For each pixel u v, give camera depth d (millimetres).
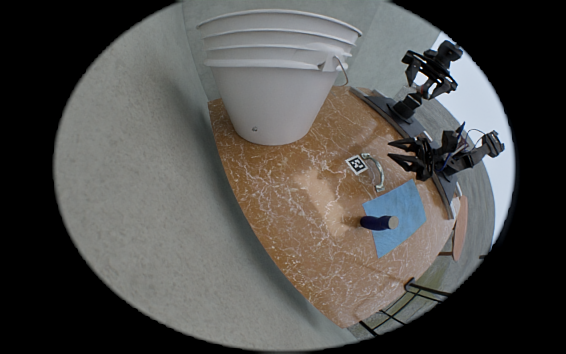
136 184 81
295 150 380
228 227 287
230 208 404
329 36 77
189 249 107
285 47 93
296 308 183
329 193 327
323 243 263
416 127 499
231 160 347
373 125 489
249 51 102
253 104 213
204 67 564
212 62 123
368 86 1323
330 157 380
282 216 291
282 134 322
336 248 257
